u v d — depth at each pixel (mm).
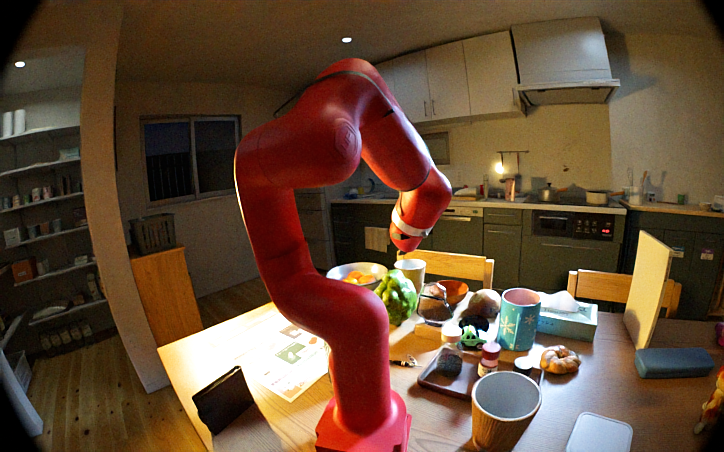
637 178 1579
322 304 305
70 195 1323
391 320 690
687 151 1213
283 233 342
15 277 911
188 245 2461
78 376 1057
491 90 1953
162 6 1002
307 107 228
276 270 338
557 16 1400
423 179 374
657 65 1208
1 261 893
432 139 2823
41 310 1103
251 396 444
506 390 354
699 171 1163
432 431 373
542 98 1767
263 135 252
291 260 348
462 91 2110
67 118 1340
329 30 1829
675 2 661
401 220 464
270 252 335
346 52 2295
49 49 569
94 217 950
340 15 1617
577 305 566
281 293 344
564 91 1503
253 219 317
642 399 287
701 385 226
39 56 555
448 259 1051
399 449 292
